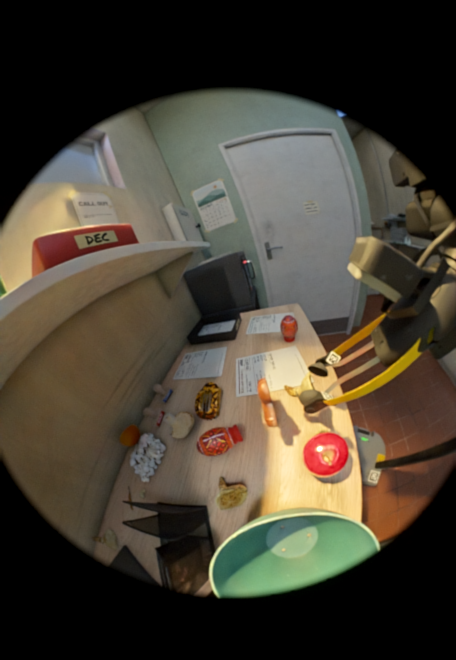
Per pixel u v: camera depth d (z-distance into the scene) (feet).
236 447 0.752
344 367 3.062
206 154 1.193
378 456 0.937
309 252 2.678
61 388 0.498
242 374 1.252
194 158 1.269
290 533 0.211
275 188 1.765
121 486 0.549
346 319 3.620
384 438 1.277
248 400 1.021
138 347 1.304
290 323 1.208
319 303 3.554
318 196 1.610
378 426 1.544
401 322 0.179
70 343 0.623
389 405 1.670
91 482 0.388
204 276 2.125
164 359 1.663
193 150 1.080
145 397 1.279
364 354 3.006
